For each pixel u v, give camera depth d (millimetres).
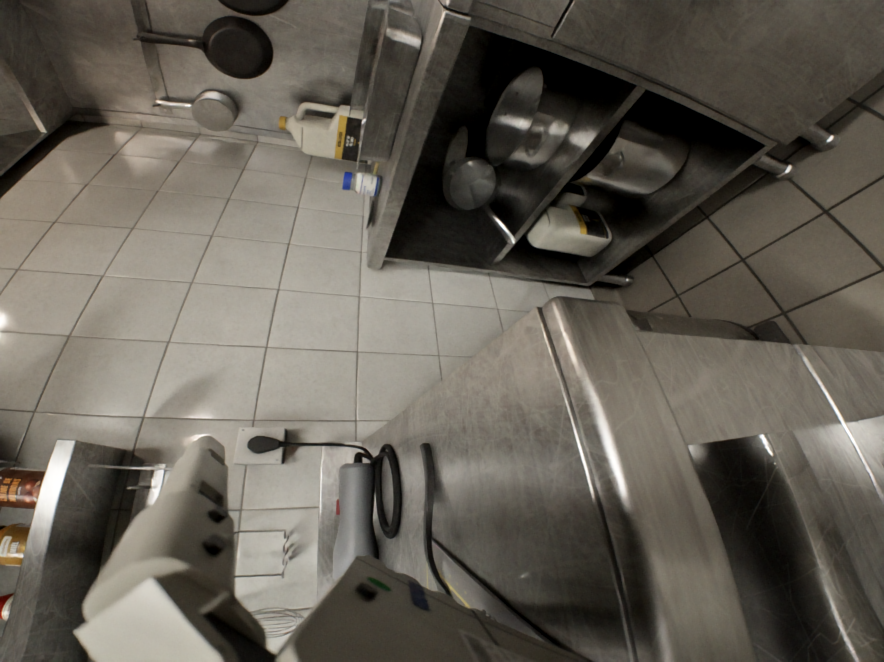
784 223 710
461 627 64
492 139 912
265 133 1140
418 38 484
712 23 394
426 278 1001
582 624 100
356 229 1039
